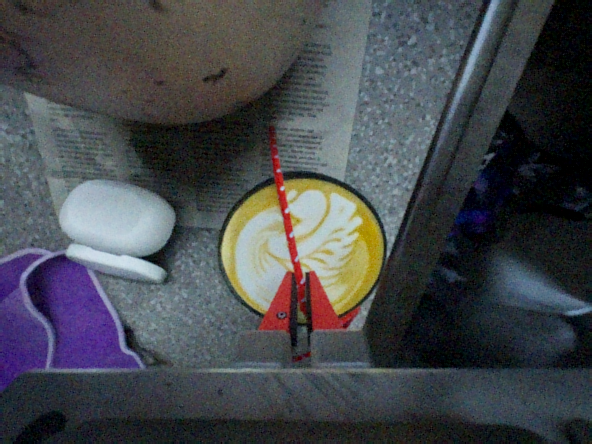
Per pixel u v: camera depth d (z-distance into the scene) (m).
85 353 0.190
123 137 0.148
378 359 0.206
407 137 0.147
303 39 0.076
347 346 0.057
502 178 0.275
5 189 0.160
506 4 0.121
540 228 0.347
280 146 0.149
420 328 0.301
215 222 0.166
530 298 0.388
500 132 0.243
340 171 0.154
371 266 0.113
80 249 0.138
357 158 0.151
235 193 0.159
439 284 0.330
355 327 0.197
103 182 0.136
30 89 0.054
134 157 0.152
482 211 0.298
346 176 0.155
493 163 0.279
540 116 0.297
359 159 0.152
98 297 0.184
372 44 0.131
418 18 0.127
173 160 0.152
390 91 0.139
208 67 0.055
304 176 0.098
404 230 0.164
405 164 0.152
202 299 0.189
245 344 0.060
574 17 0.202
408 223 0.162
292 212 0.104
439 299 0.328
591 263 0.365
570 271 0.370
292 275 0.097
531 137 0.305
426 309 0.341
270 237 0.108
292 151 0.150
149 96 0.058
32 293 0.181
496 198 0.287
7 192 0.160
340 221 0.106
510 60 0.131
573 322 0.383
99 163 0.153
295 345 0.078
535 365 0.279
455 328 0.314
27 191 0.160
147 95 0.058
